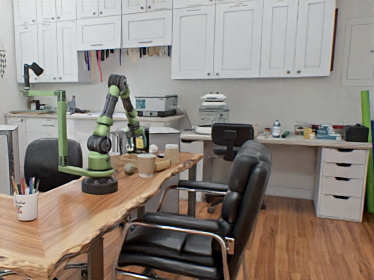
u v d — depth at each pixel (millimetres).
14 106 4951
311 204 3711
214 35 3711
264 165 1417
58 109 1702
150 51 4079
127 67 4598
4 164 3131
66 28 4474
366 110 3340
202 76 3812
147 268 1668
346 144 3128
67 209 1379
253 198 1401
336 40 3568
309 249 2681
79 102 4990
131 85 4609
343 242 2795
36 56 4725
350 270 2367
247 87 3996
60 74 4599
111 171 1598
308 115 3769
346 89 3589
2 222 1250
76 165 2241
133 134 1991
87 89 4904
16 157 3461
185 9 3793
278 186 3998
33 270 949
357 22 3470
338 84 3613
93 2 4252
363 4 3433
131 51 4167
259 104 3966
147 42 3990
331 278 2270
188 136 3742
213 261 1533
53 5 4500
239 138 3235
